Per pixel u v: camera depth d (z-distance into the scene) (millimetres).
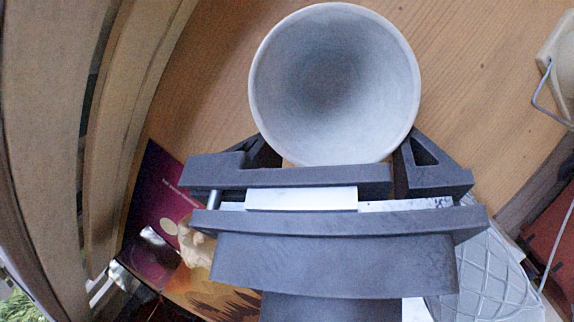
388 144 101
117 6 118
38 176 118
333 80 169
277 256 65
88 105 217
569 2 99
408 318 516
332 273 58
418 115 177
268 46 90
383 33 85
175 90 197
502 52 140
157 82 190
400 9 145
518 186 185
